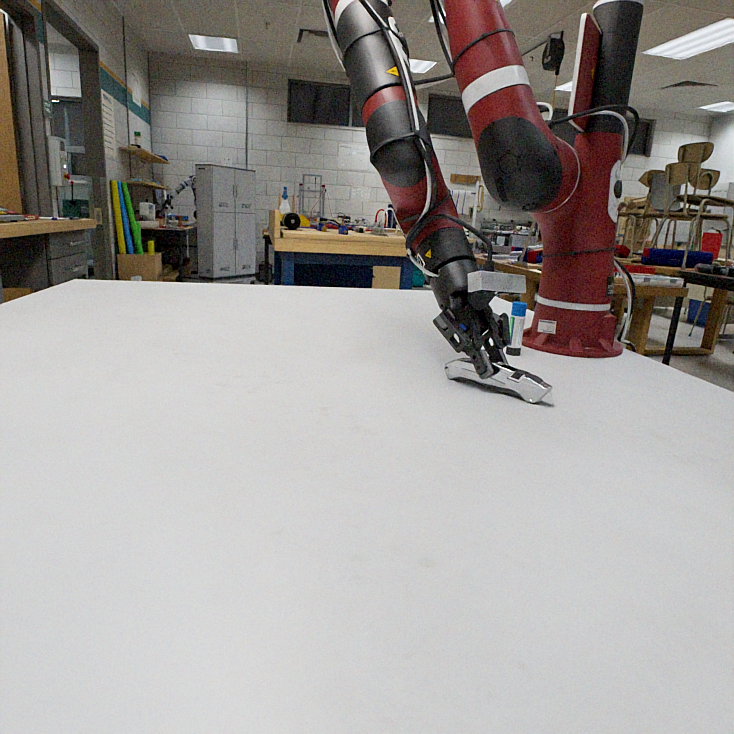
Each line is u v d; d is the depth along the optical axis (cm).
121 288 141.9
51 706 23.5
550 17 479.6
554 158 80.5
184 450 49.7
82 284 145.3
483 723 24.0
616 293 252.1
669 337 391.3
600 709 25.0
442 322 71.6
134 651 26.8
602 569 35.6
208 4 494.8
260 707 24.2
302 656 27.2
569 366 87.7
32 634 27.4
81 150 683.5
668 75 629.1
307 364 80.3
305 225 272.1
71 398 61.0
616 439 58.1
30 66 331.1
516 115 78.6
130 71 573.0
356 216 766.3
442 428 58.5
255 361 80.3
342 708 24.4
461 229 78.3
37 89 335.4
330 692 25.2
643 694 25.9
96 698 24.1
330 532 38.2
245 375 73.2
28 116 337.6
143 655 26.6
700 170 413.0
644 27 485.9
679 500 45.4
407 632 29.2
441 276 75.4
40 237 219.5
